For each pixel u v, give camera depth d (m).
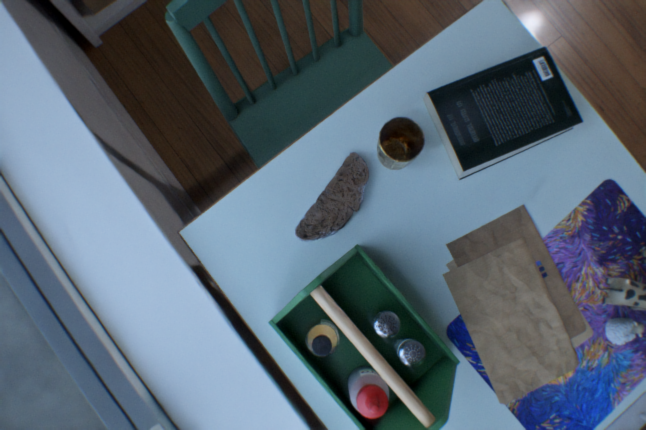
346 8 1.740
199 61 0.968
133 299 0.869
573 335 0.882
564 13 1.738
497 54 0.943
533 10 1.739
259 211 0.912
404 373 0.872
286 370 0.881
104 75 1.717
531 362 0.877
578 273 0.897
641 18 1.737
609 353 0.881
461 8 1.740
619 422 1.147
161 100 1.706
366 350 0.664
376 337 0.879
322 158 0.922
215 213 0.912
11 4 1.129
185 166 1.681
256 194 0.915
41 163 0.896
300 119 1.229
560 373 0.876
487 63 0.941
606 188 0.914
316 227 0.897
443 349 0.812
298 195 0.915
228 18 1.738
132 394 0.819
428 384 0.803
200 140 1.690
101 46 1.729
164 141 1.691
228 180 1.675
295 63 1.198
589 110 0.931
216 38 0.965
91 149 0.898
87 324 0.832
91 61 1.723
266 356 1.057
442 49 0.944
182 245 1.073
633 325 0.837
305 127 1.226
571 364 0.877
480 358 0.880
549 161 0.920
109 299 0.869
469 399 0.875
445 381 0.755
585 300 0.892
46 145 0.899
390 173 0.919
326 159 0.922
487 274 0.895
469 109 0.889
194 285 0.871
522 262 0.896
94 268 0.875
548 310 0.886
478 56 0.943
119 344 0.860
